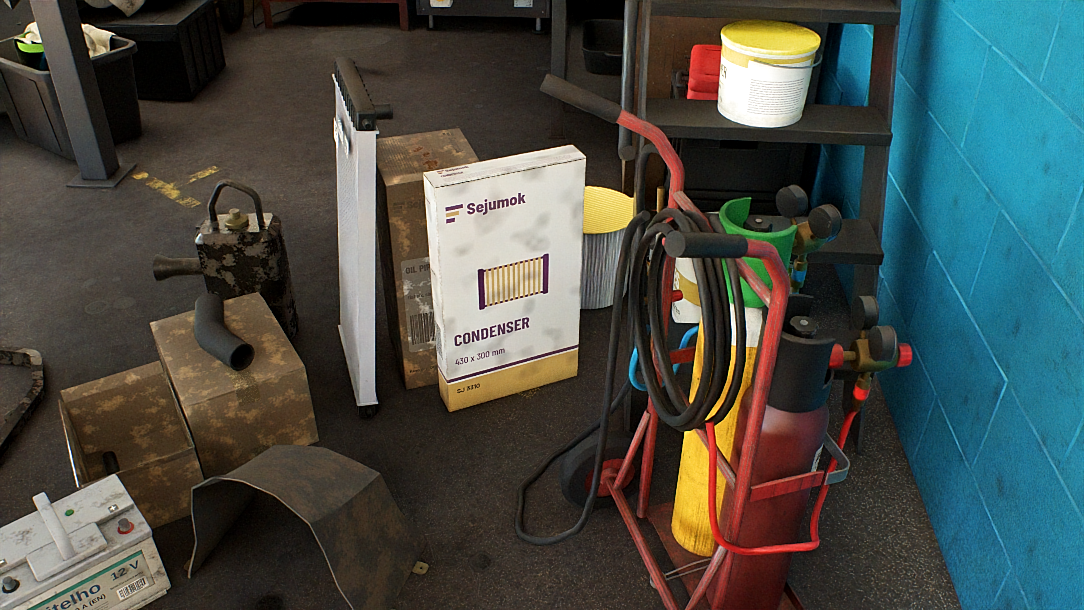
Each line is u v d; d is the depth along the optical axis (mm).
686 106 1943
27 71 2990
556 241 1967
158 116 3549
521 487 1890
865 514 1853
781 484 1350
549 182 1876
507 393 2154
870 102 2002
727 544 1381
